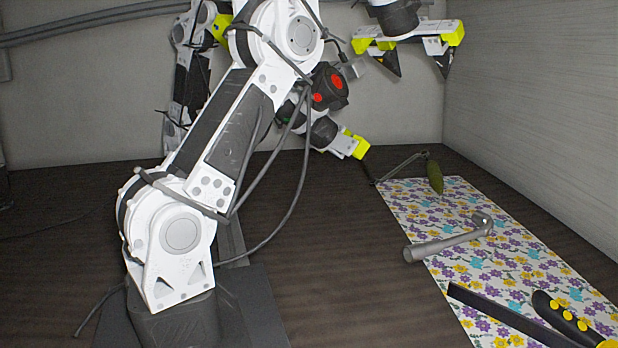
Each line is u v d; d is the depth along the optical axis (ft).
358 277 1.578
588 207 1.672
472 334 1.171
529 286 1.386
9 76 3.182
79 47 3.224
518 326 1.134
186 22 1.873
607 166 1.509
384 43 1.473
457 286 1.336
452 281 1.490
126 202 0.846
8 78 3.172
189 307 0.905
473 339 1.147
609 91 1.441
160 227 0.811
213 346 0.977
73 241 1.939
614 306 1.164
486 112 2.808
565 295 1.286
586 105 1.628
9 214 2.339
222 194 0.918
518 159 2.392
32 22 3.055
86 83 3.374
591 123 1.605
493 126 2.716
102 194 2.698
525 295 1.334
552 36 1.826
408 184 2.644
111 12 3.013
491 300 1.228
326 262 1.708
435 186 2.413
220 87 1.031
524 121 2.274
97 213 2.336
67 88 3.370
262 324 1.108
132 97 3.476
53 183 3.038
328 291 1.492
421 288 1.469
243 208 2.354
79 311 1.335
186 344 0.942
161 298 0.854
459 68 3.219
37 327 1.208
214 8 1.709
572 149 1.790
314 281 1.565
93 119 3.523
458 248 1.747
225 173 0.929
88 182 3.011
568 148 1.827
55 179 3.157
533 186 2.222
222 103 0.967
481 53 2.764
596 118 1.561
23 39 2.992
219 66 3.431
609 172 1.497
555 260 1.543
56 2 3.012
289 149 3.751
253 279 1.350
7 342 1.108
